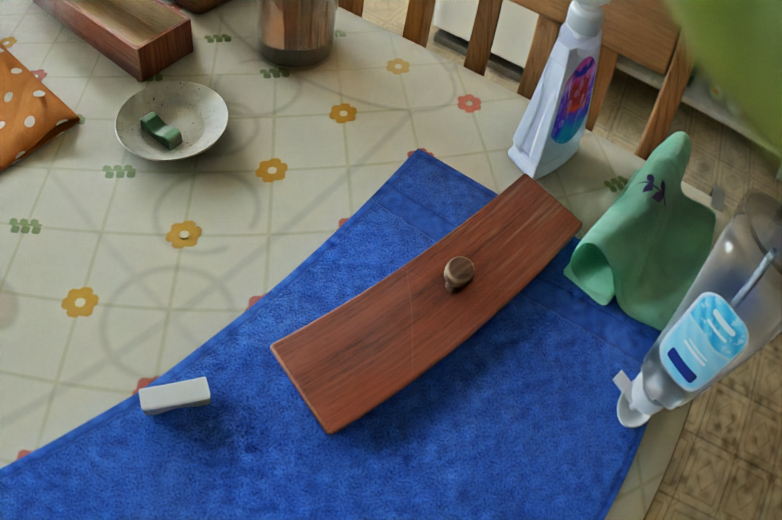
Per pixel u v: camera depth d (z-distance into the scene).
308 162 0.455
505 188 0.392
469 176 0.411
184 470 0.239
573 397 0.219
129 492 0.227
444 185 0.404
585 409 0.207
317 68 0.564
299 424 0.259
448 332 0.284
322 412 0.255
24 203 0.439
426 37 0.706
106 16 0.681
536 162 0.382
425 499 0.197
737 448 0.344
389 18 1.924
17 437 0.259
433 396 0.256
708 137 1.103
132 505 0.219
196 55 0.604
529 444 0.204
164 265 0.380
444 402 0.250
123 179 0.458
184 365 0.304
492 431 0.222
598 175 0.374
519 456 0.200
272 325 0.324
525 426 0.216
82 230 0.412
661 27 0.414
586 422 0.199
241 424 0.264
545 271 0.310
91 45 0.635
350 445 0.240
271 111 0.516
